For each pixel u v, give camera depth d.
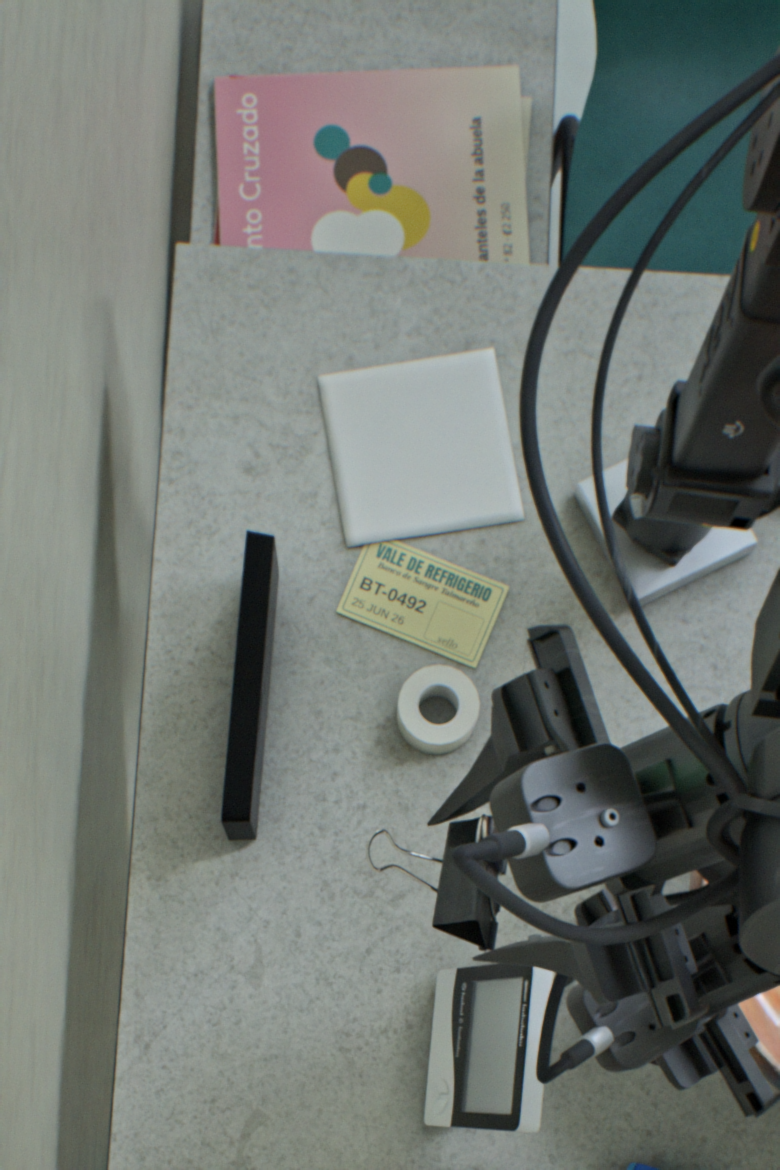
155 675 0.968
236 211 1.287
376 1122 0.947
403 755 0.965
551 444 0.980
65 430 0.917
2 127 0.737
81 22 0.911
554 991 0.660
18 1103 0.870
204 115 1.301
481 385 0.982
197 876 0.958
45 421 0.861
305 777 0.963
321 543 0.975
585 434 0.981
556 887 0.511
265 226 1.286
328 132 1.292
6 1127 0.842
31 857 0.875
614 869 0.517
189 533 0.975
